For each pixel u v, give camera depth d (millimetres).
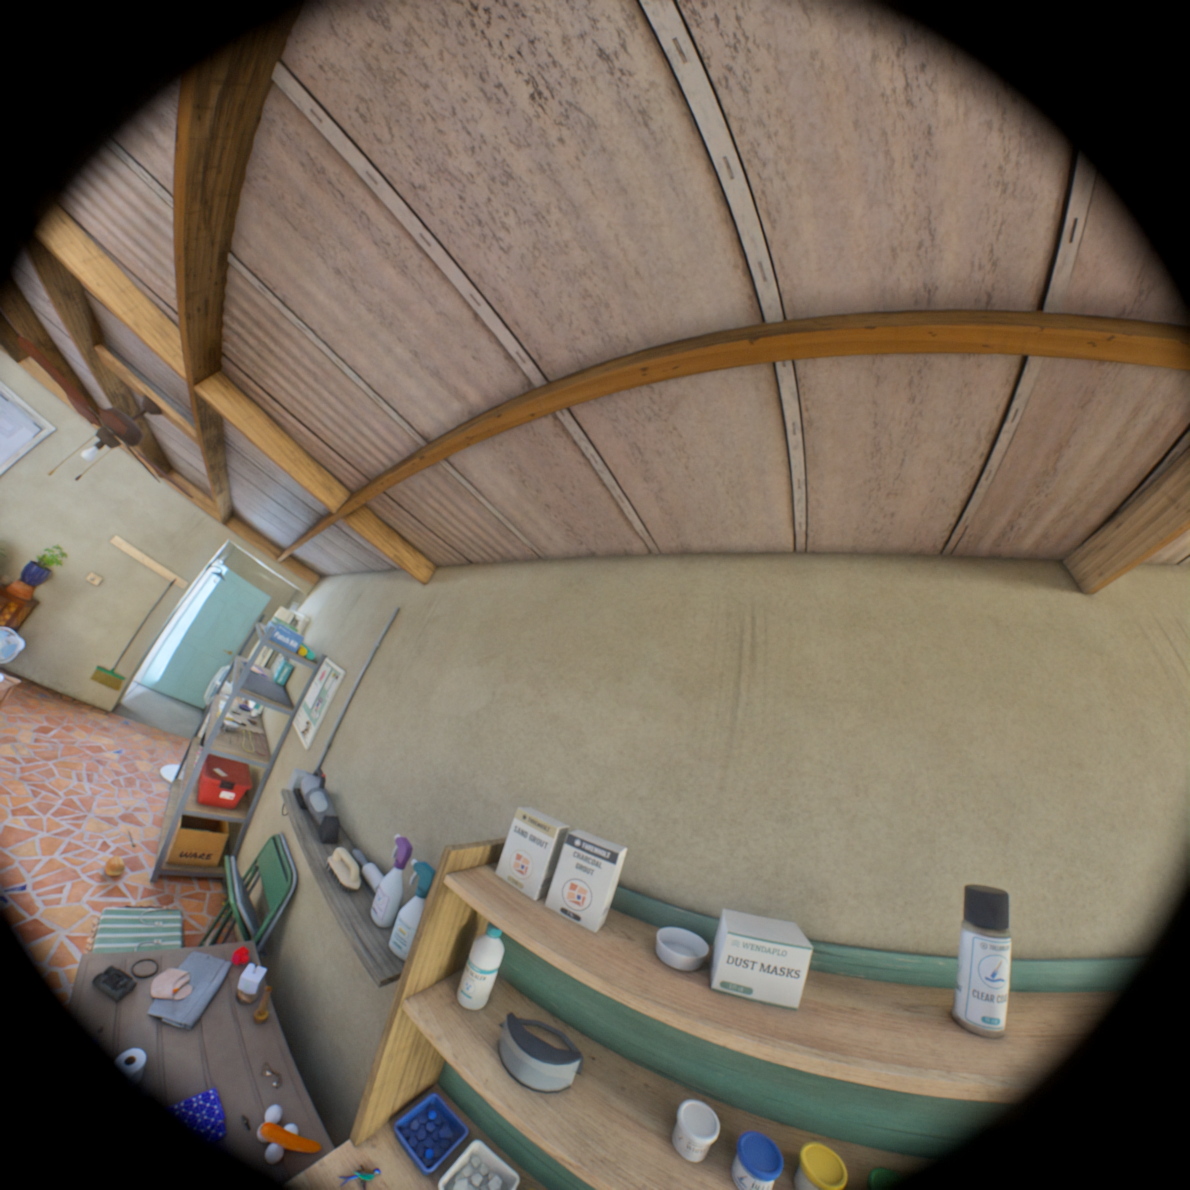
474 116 128
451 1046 184
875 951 205
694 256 267
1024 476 267
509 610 1081
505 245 292
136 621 1269
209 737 910
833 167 115
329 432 759
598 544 993
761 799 460
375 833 715
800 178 140
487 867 458
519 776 689
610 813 559
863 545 618
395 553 1319
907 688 432
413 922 416
